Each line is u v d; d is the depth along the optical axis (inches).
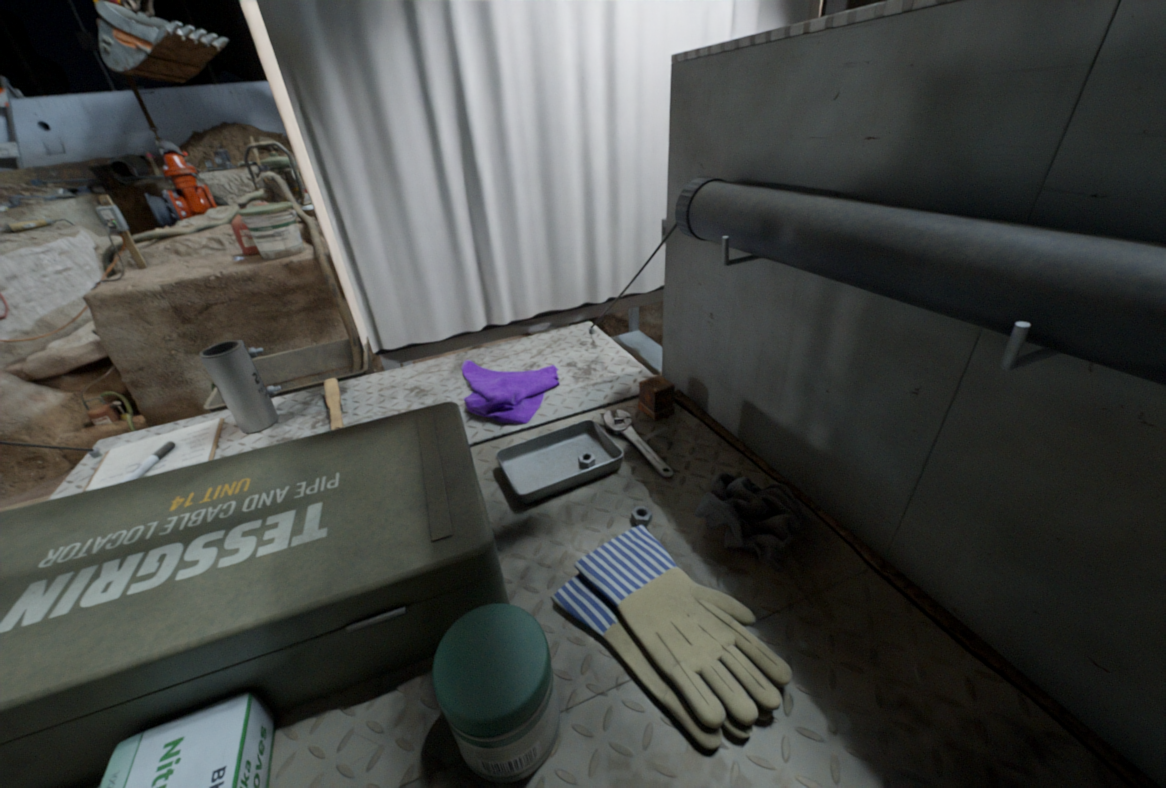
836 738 17.49
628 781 16.98
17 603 19.26
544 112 44.30
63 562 21.01
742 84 24.38
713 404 34.62
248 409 38.74
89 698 16.54
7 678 16.47
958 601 20.40
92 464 38.21
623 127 47.26
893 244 15.93
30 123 229.72
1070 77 13.22
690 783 16.75
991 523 18.28
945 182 16.79
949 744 17.00
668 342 38.58
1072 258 12.06
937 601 21.36
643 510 27.39
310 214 117.74
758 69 23.19
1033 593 17.51
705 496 26.03
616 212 51.40
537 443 33.59
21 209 165.81
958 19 15.26
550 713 17.12
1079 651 16.58
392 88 39.35
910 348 19.55
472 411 38.78
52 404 101.08
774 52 22.08
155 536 21.87
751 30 47.29
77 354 103.92
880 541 23.52
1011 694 18.15
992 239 13.67
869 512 23.70
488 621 17.80
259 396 39.17
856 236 17.13
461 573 19.49
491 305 51.84
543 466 32.24
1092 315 11.59
